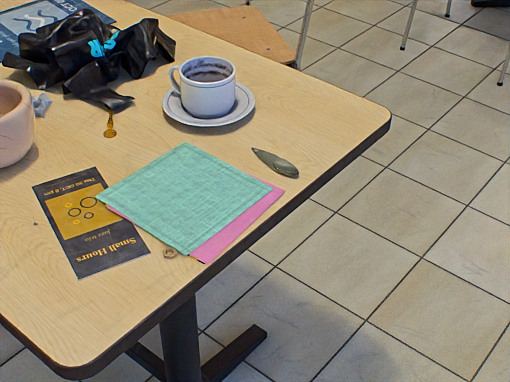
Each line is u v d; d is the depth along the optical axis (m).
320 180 0.979
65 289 0.797
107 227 0.880
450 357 1.609
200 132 1.056
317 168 0.990
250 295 1.752
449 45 2.873
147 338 1.637
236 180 0.959
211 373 1.495
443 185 2.123
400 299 1.751
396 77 2.646
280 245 1.899
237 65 1.224
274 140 1.043
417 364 1.592
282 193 0.941
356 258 1.864
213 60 1.090
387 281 1.799
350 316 1.704
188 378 1.360
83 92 1.127
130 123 1.072
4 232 0.871
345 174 2.156
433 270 1.834
